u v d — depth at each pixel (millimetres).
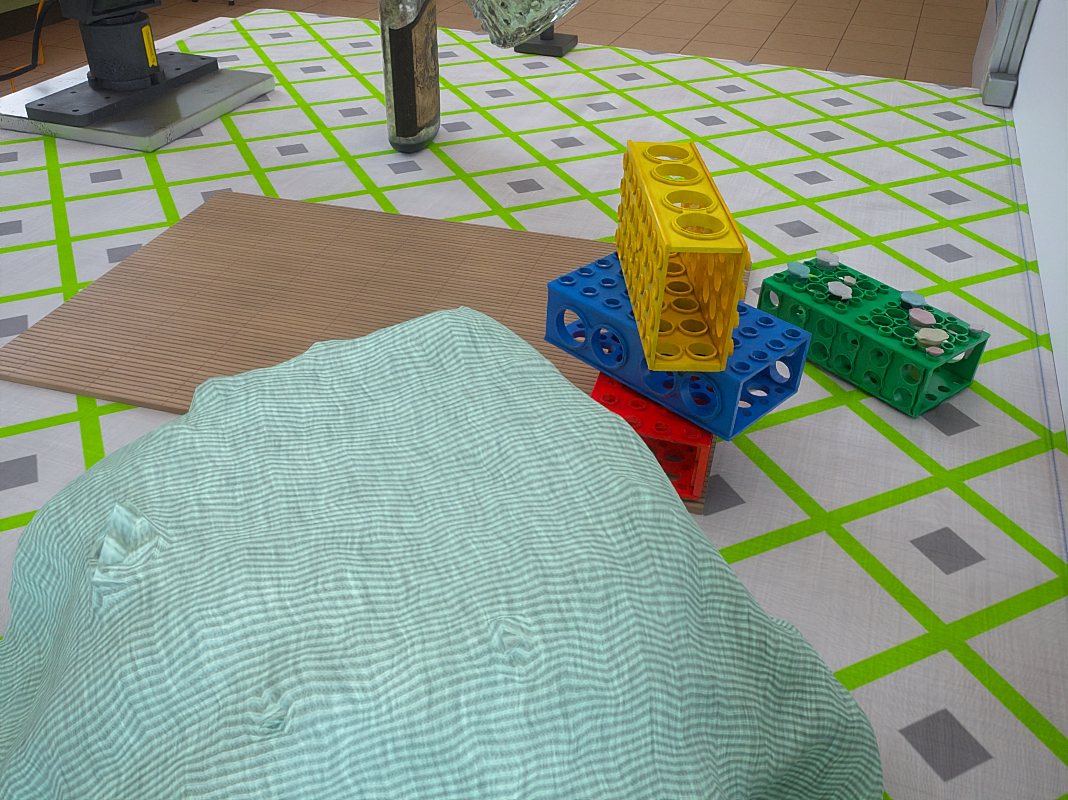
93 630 236
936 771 345
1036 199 740
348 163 820
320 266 653
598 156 843
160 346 566
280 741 202
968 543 444
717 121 925
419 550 242
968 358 546
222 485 258
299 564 233
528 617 222
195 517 248
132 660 220
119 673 221
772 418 523
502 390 296
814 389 547
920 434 513
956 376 554
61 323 586
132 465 269
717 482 477
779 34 4229
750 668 269
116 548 238
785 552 437
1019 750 353
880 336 526
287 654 214
